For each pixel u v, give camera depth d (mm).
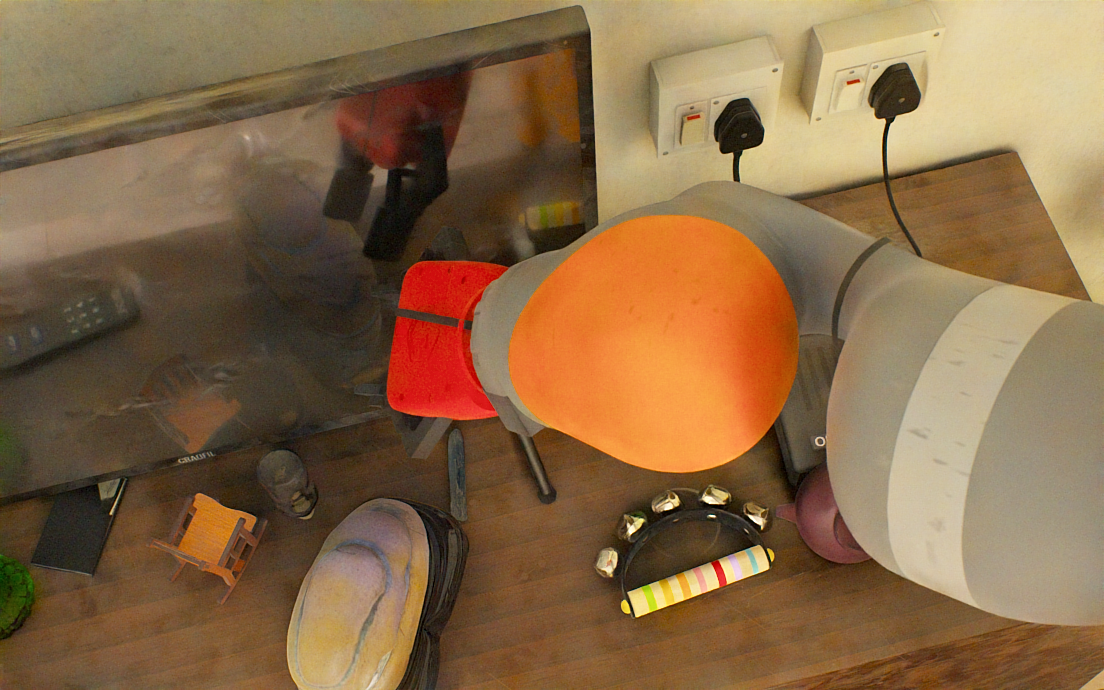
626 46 1052
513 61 776
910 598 1097
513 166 866
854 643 1081
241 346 982
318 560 998
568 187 901
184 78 970
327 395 1079
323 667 937
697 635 1092
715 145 1142
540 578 1123
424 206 882
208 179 806
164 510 1173
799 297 679
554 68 790
